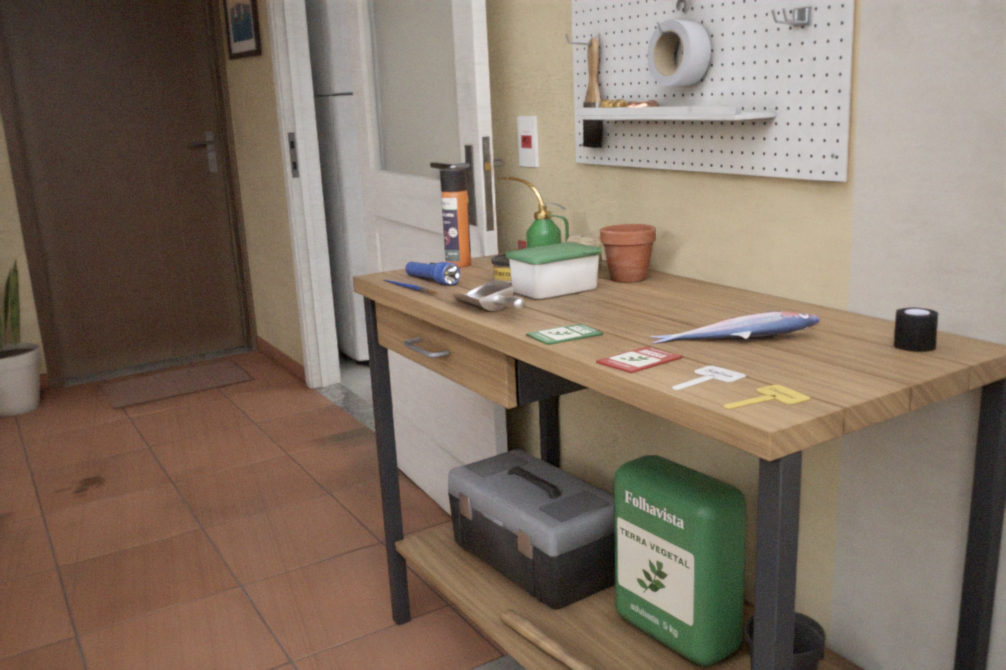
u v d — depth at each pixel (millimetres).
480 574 1955
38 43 3964
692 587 1551
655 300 1618
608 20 1844
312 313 3922
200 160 4429
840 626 1625
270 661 2055
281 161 3826
